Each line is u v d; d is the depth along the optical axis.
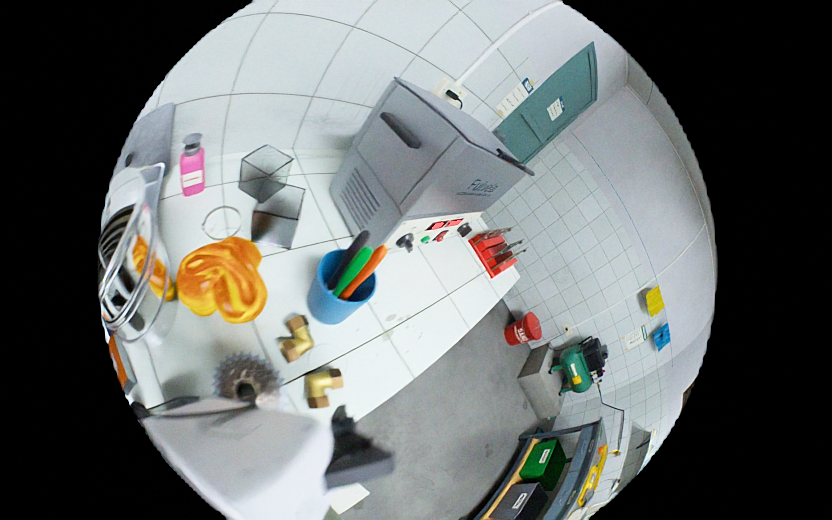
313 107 0.409
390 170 0.334
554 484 0.838
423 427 1.116
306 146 0.511
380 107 0.311
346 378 0.306
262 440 0.062
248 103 0.288
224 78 0.190
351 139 0.584
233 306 0.235
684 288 0.773
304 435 0.079
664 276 0.987
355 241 0.244
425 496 0.821
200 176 0.255
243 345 0.242
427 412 1.188
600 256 1.486
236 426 0.066
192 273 0.198
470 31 0.329
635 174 1.030
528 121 0.942
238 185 0.348
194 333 0.199
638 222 1.135
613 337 1.466
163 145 0.178
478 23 0.298
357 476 0.075
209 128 0.265
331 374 0.270
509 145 1.156
